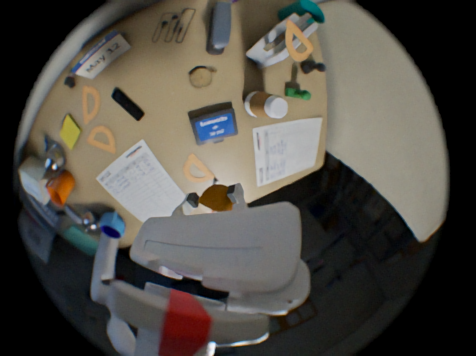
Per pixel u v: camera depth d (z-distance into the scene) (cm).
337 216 191.4
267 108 22.7
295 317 111.0
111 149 25.6
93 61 8.9
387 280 58.7
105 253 32.5
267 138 38.0
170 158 33.1
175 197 40.6
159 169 33.7
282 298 6.3
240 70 24.9
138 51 15.0
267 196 174.8
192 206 18.9
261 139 37.6
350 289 105.3
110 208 34.8
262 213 10.9
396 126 14.9
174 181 37.4
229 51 21.3
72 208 27.7
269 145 39.6
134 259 11.0
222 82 25.8
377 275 85.9
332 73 27.9
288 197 192.6
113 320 12.2
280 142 40.0
